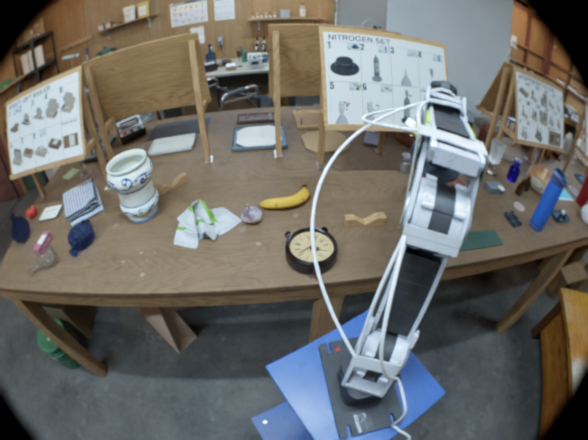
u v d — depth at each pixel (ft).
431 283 1.167
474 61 4.416
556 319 3.753
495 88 3.283
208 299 2.463
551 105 2.805
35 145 2.514
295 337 5.052
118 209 3.069
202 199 3.146
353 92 2.719
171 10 8.131
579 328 3.058
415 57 2.591
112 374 4.307
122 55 2.542
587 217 2.751
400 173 3.480
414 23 3.973
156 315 4.387
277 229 2.815
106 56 2.478
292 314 5.388
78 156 2.626
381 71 2.646
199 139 4.143
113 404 3.882
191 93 3.321
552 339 3.669
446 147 0.907
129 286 2.333
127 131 4.241
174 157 3.809
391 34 2.489
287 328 5.182
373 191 3.218
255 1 8.408
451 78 4.733
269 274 2.450
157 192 2.940
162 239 2.733
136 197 2.667
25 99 2.260
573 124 7.653
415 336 1.255
